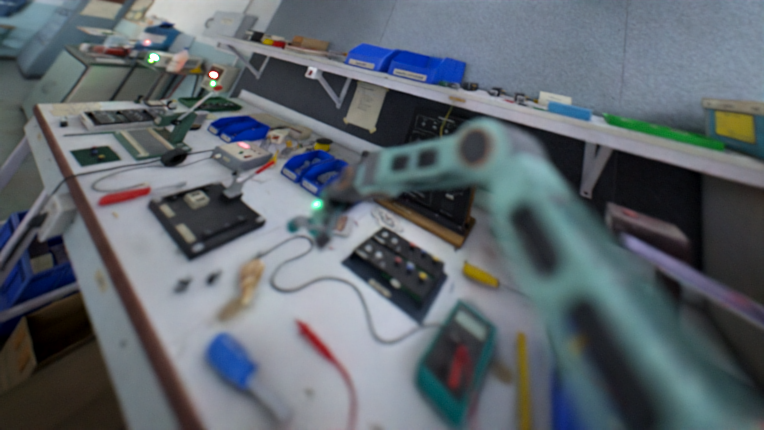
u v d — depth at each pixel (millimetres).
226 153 976
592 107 1001
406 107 1329
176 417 351
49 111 1125
